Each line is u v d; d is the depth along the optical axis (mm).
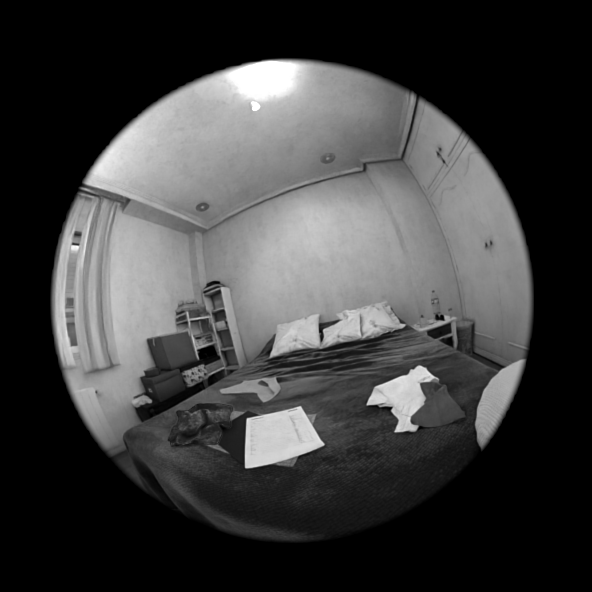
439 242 1438
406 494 110
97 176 528
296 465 292
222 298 2163
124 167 707
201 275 2401
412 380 456
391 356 825
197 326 2301
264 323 2221
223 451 359
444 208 1179
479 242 827
